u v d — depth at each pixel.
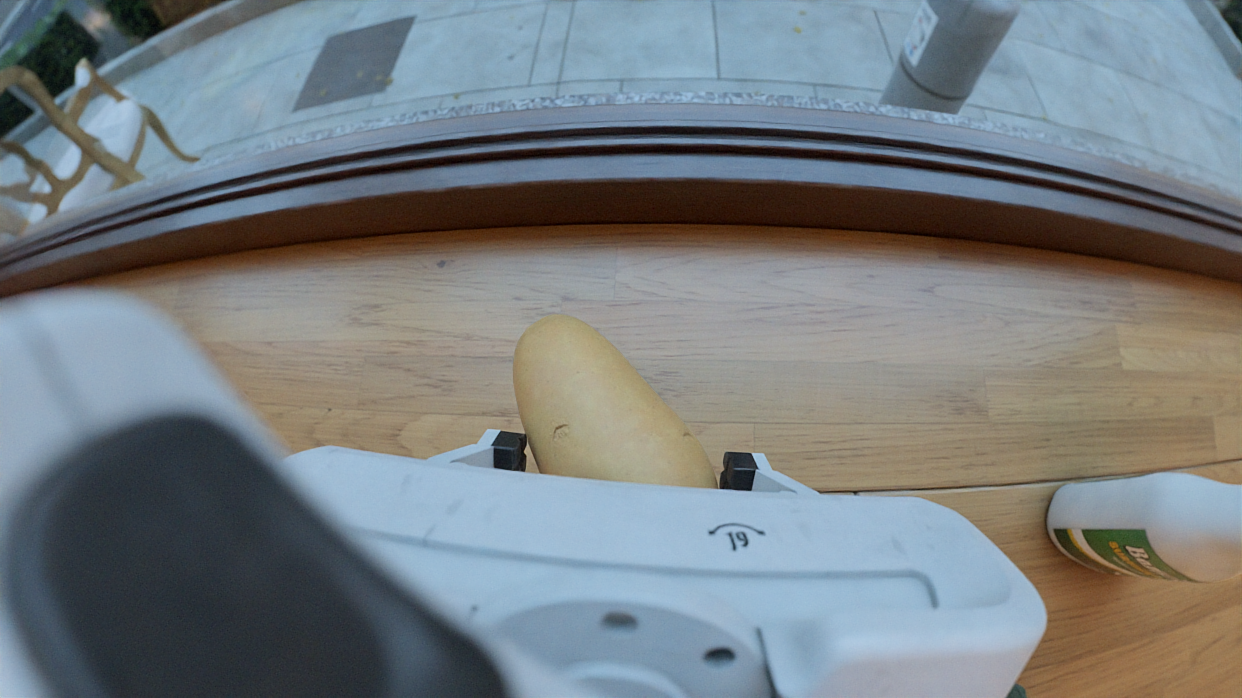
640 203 0.342
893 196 0.310
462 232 0.376
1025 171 0.295
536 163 0.323
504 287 0.361
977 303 0.336
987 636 0.072
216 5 1.778
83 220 0.363
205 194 0.342
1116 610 0.268
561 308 0.354
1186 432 0.295
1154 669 0.249
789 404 0.327
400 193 0.327
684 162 0.316
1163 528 0.184
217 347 0.369
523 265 0.364
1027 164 0.303
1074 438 0.305
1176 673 0.244
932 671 0.072
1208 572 0.169
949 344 0.330
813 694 0.072
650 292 0.353
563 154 0.324
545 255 0.365
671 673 0.080
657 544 0.111
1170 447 0.294
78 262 0.375
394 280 0.370
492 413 0.338
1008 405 0.316
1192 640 0.249
